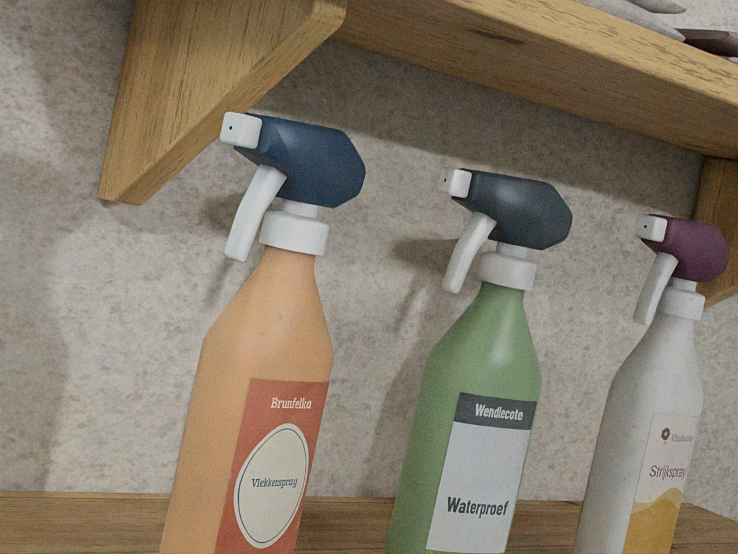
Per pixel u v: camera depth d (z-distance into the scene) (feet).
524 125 3.490
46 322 2.724
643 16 2.583
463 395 2.533
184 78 2.491
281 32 2.246
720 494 4.378
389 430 3.386
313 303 2.245
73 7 2.635
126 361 2.860
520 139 3.490
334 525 2.994
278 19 2.259
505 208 2.545
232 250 2.151
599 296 3.807
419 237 3.329
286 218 2.201
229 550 2.187
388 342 3.328
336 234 3.160
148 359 2.894
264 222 2.236
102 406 2.844
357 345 3.265
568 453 3.849
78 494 2.799
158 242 2.856
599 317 3.824
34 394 2.737
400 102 3.209
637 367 2.901
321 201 2.234
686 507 4.148
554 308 3.696
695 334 4.130
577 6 2.338
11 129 2.600
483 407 2.550
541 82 2.990
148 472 2.948
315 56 3.026
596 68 2.564
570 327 3.753
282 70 2.324
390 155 3.220
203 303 2.958
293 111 3.016
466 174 2.505
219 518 2.171
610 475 2.893
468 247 2.543
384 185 3.226
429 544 2.551
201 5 2.475
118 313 2.826
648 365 2.890
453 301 3.444
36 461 2.768
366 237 3.220
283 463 2.237
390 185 3.238
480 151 3.407
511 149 3.476
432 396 2.558
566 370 3.776
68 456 2.814
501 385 2.564
